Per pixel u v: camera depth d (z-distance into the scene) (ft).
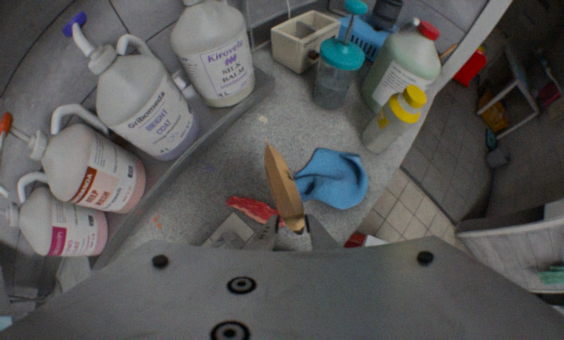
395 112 1.009
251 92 1.534
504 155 3.968
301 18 1.538
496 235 2.464
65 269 1.056
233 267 0.177
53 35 0.331
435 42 1.647
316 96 1.676
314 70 1.786
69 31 0.294
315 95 1.679
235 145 1.523
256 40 1.806
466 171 4.490
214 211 1.358
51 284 0.890
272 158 0.558
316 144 1.523
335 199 1.193
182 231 1.305
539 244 1.149
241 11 1.418
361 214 1.345
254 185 1.421
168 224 1.319
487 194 4.205
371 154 1.496
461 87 5.742
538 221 1.180
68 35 0.306
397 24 1.879
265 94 1.639
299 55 1.512
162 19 0.947
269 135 1.549
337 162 1.456
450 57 1.600
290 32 1.610
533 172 2.289
